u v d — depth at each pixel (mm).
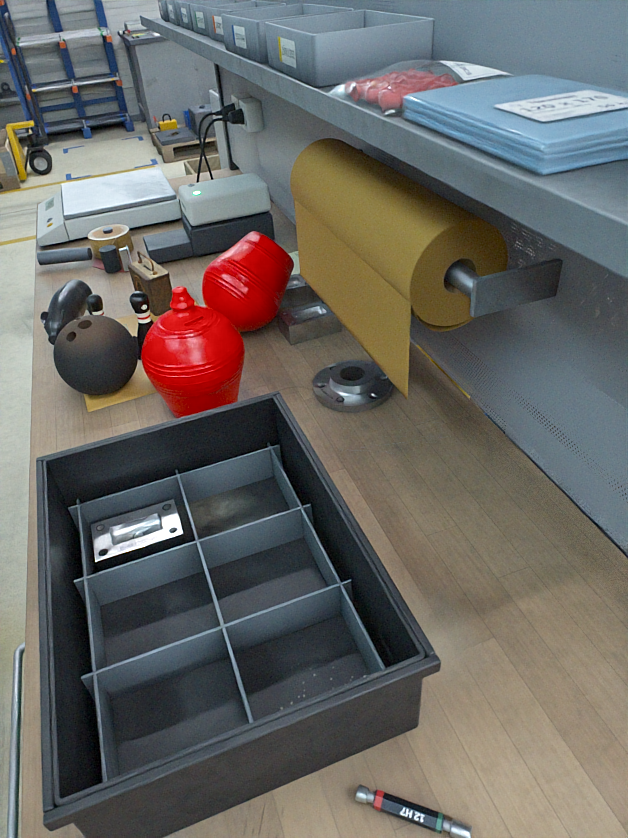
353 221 736
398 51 643
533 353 695
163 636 629
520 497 747
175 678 591
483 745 523
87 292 1162
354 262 768
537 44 562
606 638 592
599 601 624
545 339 668
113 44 6487
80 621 626
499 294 604
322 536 699
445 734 533
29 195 4980
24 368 2794
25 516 2030
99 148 6074
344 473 806
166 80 5784
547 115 389
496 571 664
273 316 1087
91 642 574
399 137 444
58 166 5646
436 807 489
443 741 529
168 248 1391
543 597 634
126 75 6691
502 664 580
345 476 801
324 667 588
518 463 794
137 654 615
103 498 728
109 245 1382
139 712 567
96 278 1376
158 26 1374
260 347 1079
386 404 917
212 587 613
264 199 1390
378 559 543
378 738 521
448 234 608
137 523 716
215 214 1372
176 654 573
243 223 1406
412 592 652
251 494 783
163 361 821
